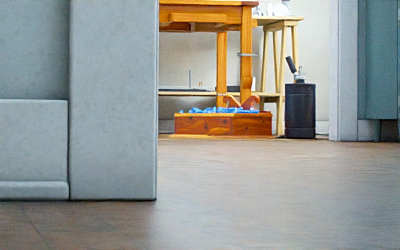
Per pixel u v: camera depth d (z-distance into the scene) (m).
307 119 5.803
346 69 5.272
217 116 5.862
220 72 7.249
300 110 5.801
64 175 1.123
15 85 1.135
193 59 8.190
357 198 1.207
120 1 1.134
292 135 5.810
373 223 0.903
